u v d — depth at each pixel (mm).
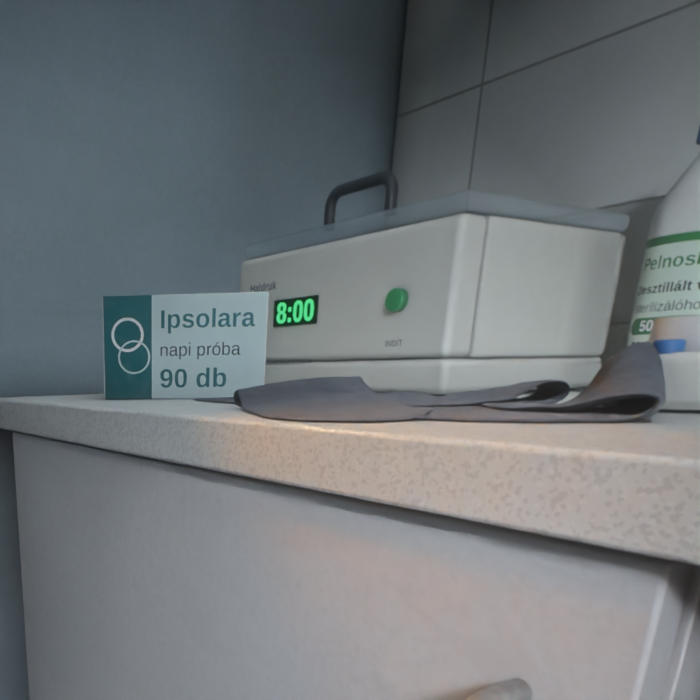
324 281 615
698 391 346
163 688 510
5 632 795
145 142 720
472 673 279
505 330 548
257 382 594
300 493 349
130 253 745
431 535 286
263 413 376
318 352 635
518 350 562
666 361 352
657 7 618
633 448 219
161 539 477
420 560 293
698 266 521
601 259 582
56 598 669
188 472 434
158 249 759
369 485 295
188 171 751
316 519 343
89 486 563
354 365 602
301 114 799
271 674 394
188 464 413
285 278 656
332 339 618
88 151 694
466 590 276
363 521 316
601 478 214
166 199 748
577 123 688
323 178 837
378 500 292
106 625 579
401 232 540
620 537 212
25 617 760
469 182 794
